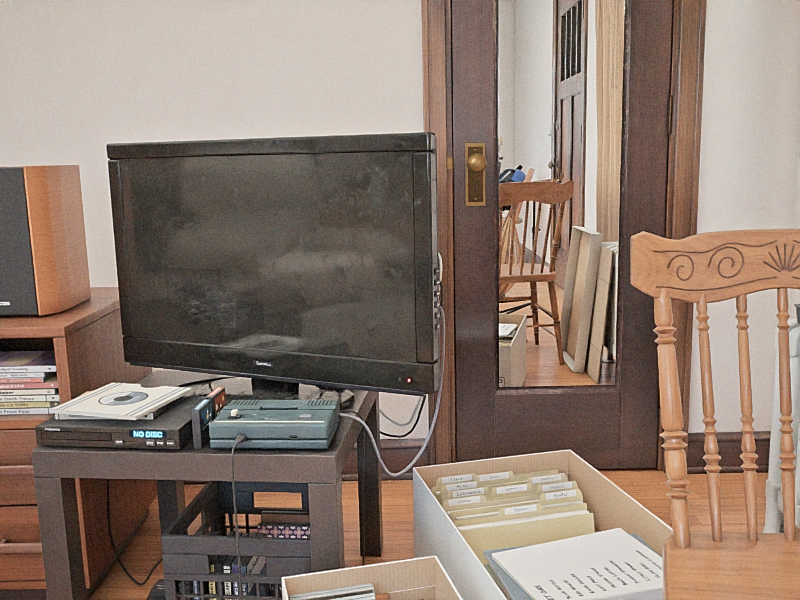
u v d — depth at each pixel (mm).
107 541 1812
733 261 1133
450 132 2245
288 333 1632
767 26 2196
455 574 1503
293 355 1632
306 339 1617
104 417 1463
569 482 1763
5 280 1693
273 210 1597
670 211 2285
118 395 1544
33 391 1662
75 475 1427
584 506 1680
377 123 2241
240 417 1429
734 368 2367
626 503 1619
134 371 2016
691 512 2140
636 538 1515
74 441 1431
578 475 1827
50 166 1707
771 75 2219
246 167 1605
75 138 2247
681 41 2186
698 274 1133
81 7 2185
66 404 1493
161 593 1662
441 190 2256
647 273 1117
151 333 1780
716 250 1134
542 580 1363
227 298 1680
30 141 2248
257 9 2187
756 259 1133
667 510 2156
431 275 1481
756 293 2327
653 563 1411
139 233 1746
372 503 1916
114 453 1412
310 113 2236
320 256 1571
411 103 2231
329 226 1551
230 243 1653
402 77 2219
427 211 1460
